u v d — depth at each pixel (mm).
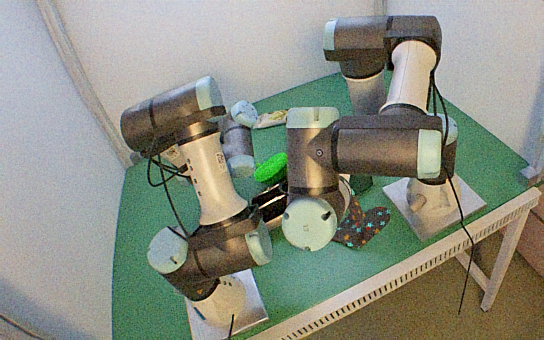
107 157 763
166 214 749
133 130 354
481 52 835
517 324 1441
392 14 1135
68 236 459
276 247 689
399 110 348
